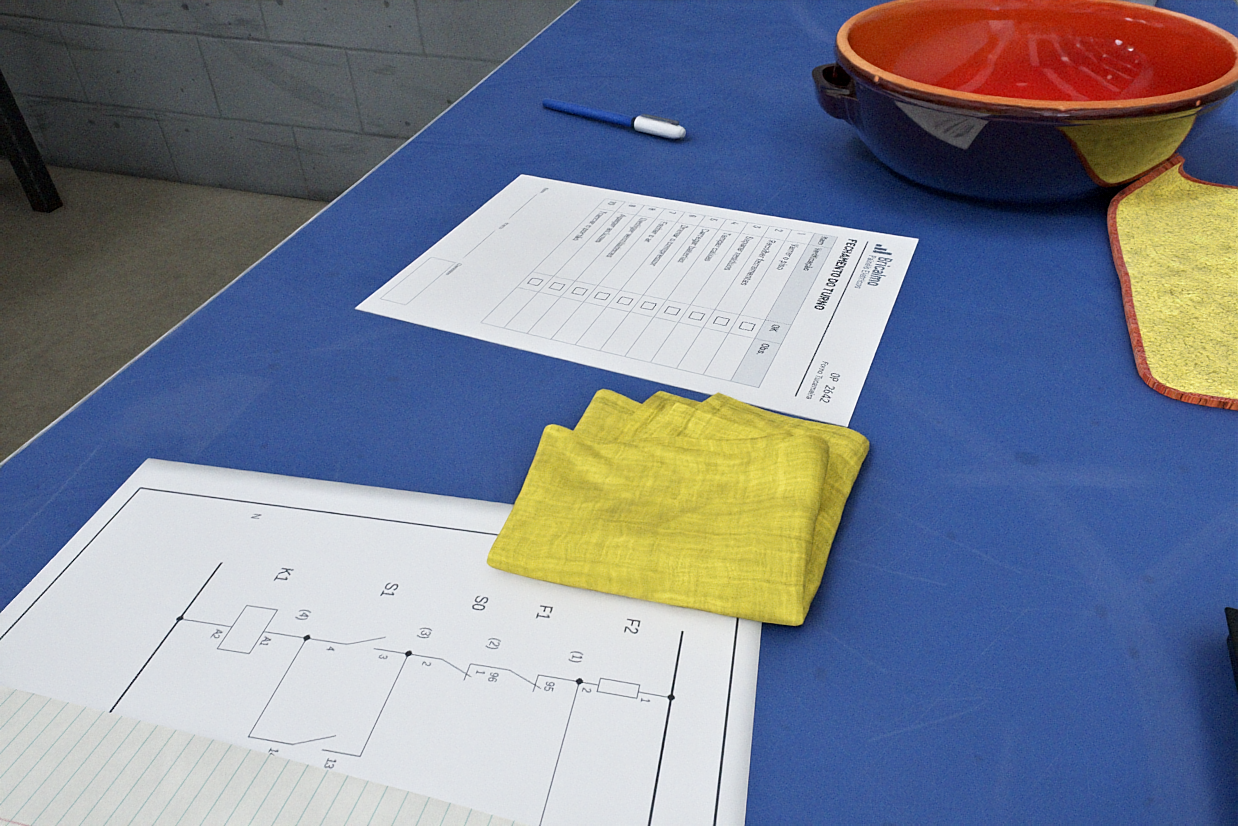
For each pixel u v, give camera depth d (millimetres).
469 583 368
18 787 305
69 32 2294
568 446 407
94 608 364
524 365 490
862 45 699
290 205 2361
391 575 372
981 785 297
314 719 321
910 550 377
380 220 633
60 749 315
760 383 470
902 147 607
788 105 791
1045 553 375
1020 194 596
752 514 364
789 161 697
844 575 367
